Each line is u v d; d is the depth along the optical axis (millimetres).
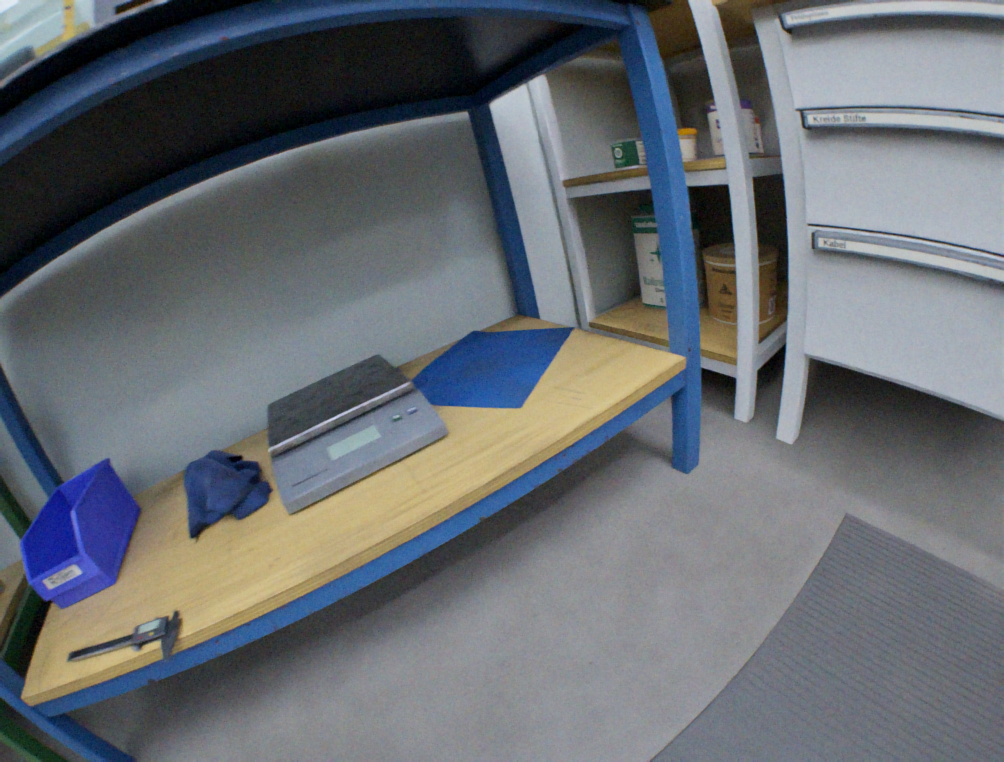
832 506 522
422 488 480
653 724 349
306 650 542
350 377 684
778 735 273
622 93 1044
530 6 324
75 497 486
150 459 685
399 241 862
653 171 501
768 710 306
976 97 162
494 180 839
